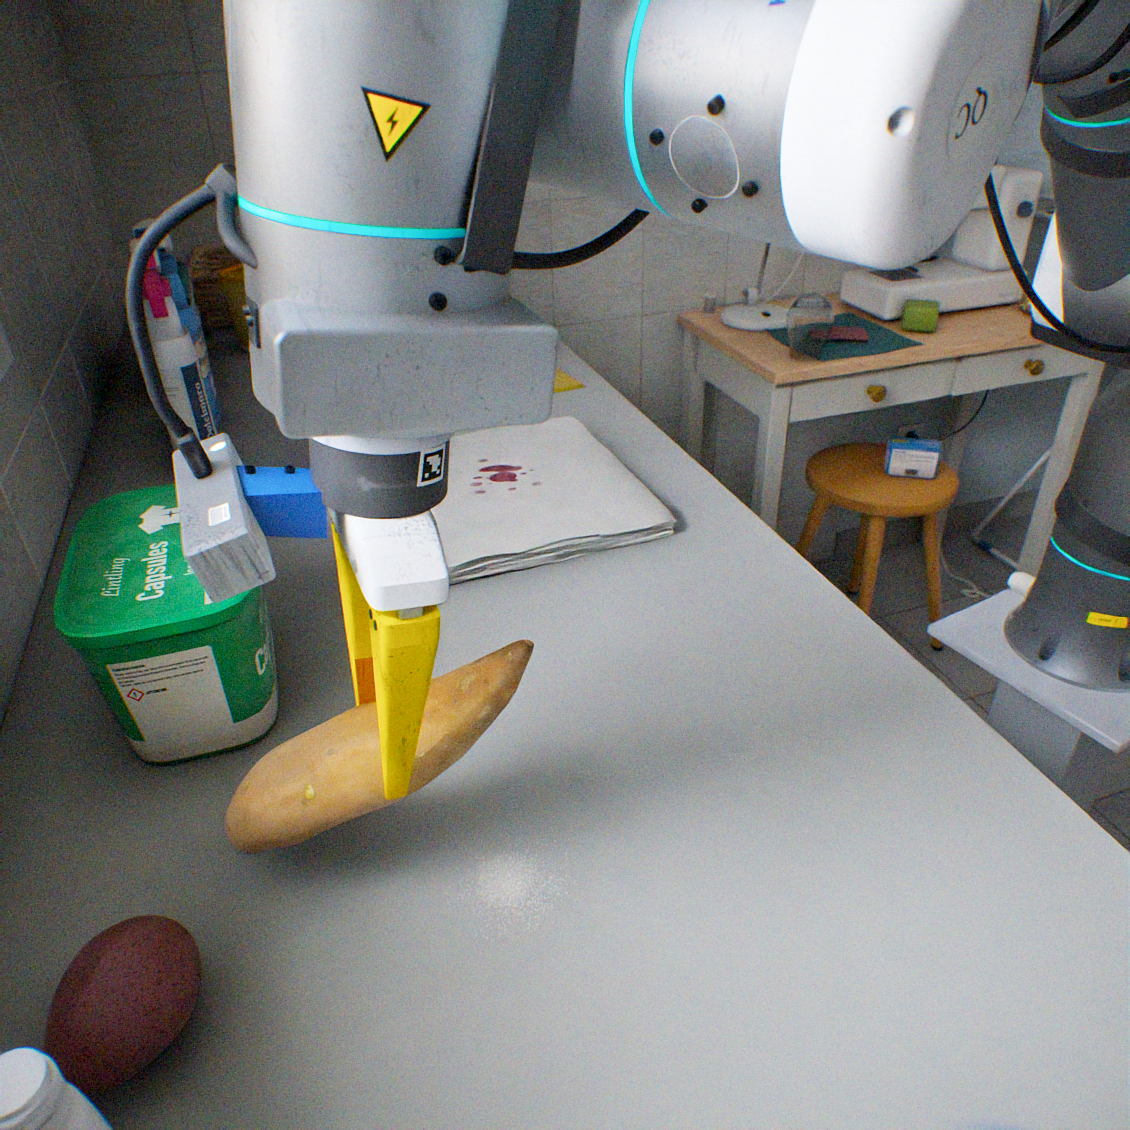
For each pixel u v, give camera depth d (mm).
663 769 547
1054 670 867
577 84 292
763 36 246
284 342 264
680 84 266
